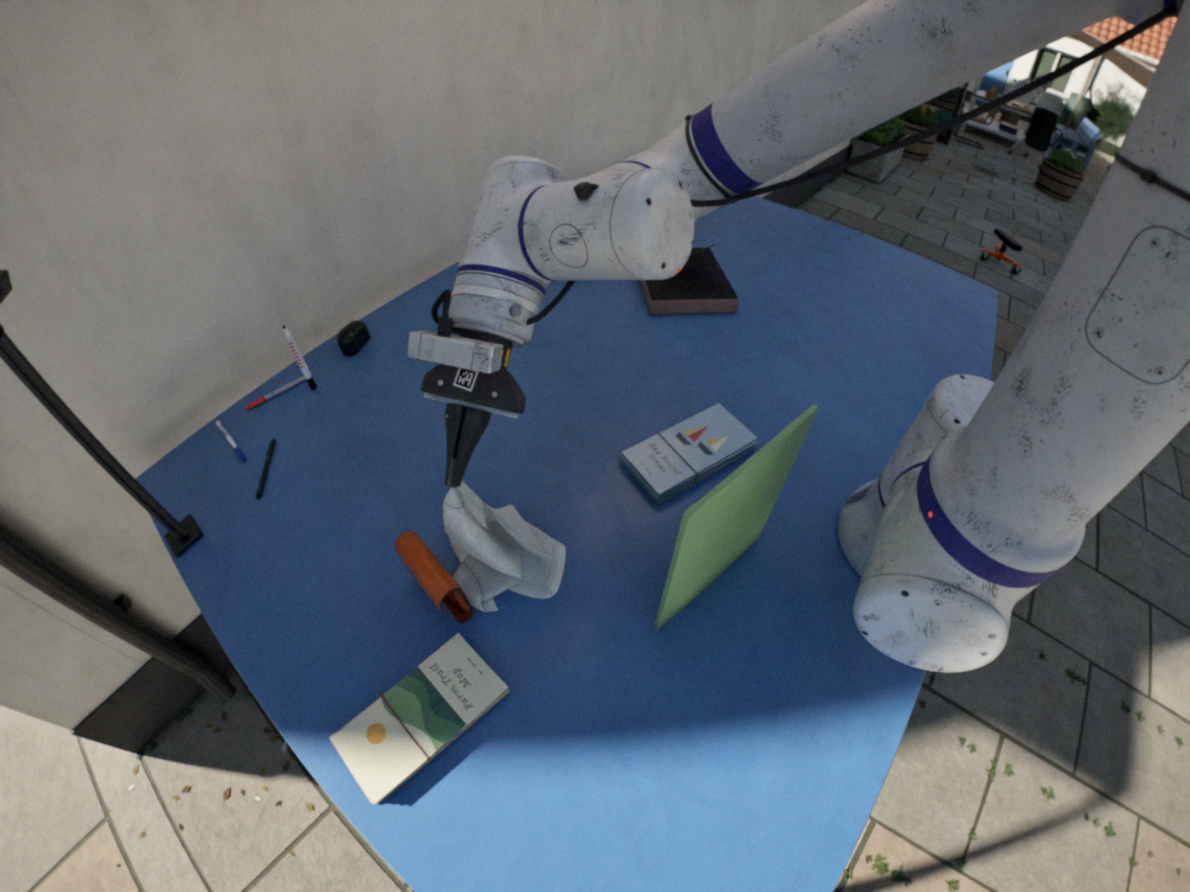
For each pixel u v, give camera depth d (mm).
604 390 924
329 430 867
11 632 728
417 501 764
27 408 647
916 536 401
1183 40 127
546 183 478
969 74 277
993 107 268
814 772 501
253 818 1059
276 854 1005
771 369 966
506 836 465
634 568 689
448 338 449
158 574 1027
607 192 388
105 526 866
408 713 537
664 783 504
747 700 564
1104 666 1255
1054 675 1265
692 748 529
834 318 1092
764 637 617
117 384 785
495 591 657
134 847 945
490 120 1211
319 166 928
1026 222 3949
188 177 724
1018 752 1128
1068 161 4376
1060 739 1129
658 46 1534
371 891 973
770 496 596
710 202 449
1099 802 982
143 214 690
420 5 876
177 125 659
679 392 920
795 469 800
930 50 269
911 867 974
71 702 899
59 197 558
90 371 728
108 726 1009
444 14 930
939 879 941
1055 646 1330
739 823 470
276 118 797
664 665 598
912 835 1028
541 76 1250
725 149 418
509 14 1052
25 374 414
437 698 551
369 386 944
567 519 743
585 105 1444
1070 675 1254
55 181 541
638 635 625
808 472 795
